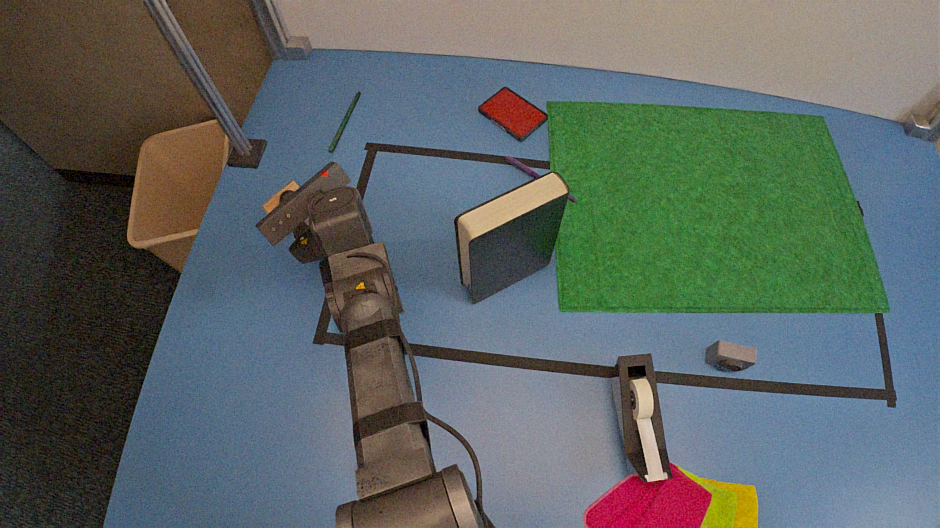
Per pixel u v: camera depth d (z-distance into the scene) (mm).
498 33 919
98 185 1943
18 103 1452
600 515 625
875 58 796
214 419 686
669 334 732
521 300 759
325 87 954
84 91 1365
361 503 299
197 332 743
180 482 646
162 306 1701
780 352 715
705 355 717
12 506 1383
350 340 441
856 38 770
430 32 937
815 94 912
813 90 904
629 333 734
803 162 862
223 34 1113
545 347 727
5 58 1237
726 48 861
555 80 952
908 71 799
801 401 682
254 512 632
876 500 614
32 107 1468
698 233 799
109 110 1447
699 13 806
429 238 806
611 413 685
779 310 740
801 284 758
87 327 1667
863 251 781
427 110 922
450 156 875
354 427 355
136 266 1772
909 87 832
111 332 1659
